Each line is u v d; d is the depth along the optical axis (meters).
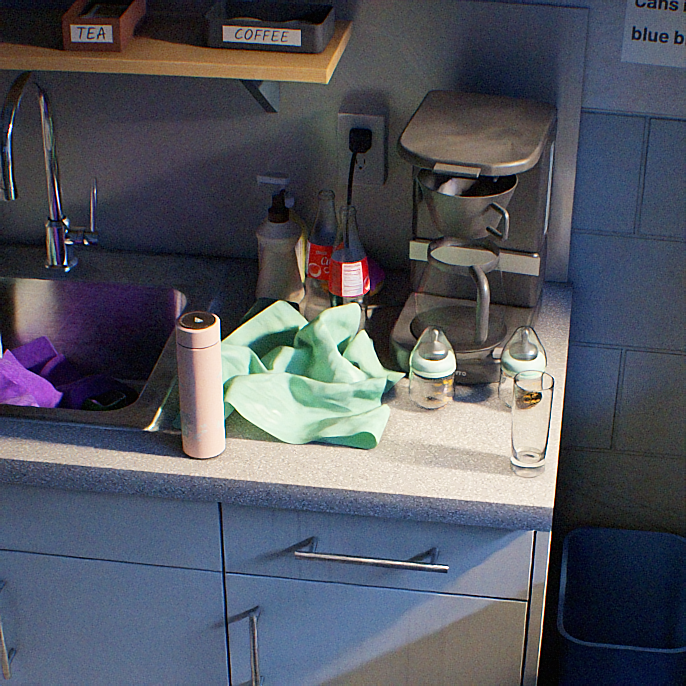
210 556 2.190
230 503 2.135
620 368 2.618
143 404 2.199
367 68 2.367
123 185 2.521
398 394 2.243
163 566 2.213
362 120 2.367
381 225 2.513
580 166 2.426
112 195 2.533
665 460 2.708
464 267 2.200
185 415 2.063
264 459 2.101
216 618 2.252
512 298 2.364
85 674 2.345
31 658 2.340
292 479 2.065
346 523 2.132
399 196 2.481
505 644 2.219
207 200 2.521
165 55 2.183
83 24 2.171
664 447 2.694
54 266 2.518
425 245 2.346
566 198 2.451
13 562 2.239
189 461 2.092
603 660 2.533
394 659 2.258
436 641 2.230
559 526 2.810
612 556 2.788
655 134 2.382
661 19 2.278
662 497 2.751
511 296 2.363
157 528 2.174
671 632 2.829
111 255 2.566
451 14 2.304
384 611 2.210
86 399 2.378
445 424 2.183
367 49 2.350
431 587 2.177
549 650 2.971
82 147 2.490
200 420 2.059
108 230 2.570
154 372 2.270
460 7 2.297
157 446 2.119
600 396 2.652
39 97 2.356
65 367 2.566
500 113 2.228
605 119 2.378
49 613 2.285
